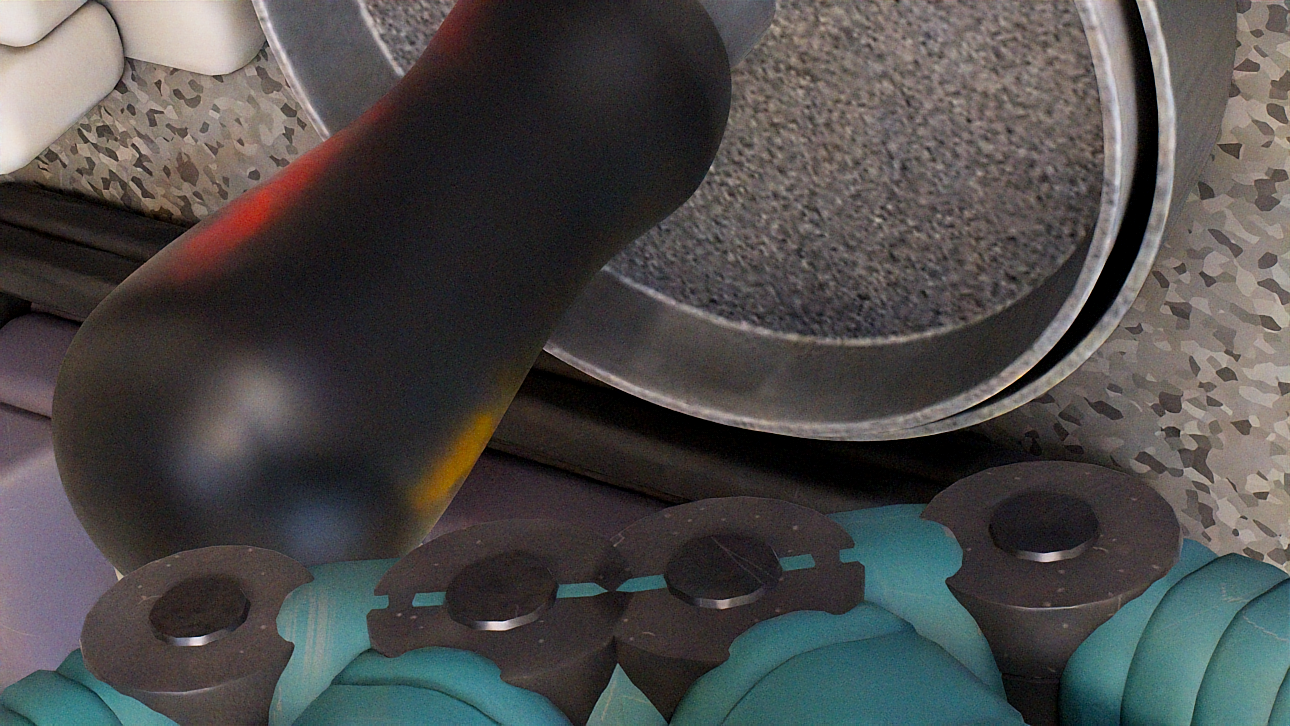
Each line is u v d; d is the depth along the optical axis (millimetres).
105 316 264
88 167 442
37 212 441
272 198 273
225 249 265
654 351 353
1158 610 167
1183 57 283
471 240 272
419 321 263
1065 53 299
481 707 169
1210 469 336
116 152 435
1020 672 171
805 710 162
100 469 260
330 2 359
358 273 263
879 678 163
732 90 331
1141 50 286
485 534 184
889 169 323
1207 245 318
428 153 278
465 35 297
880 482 348
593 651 171
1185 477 339
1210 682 163
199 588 185
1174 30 280
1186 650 164
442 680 170
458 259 270
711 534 180
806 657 165
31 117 374
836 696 161
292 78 356
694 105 296
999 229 318
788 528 179
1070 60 299
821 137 326
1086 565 171
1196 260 320
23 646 421
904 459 352
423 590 180
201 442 253
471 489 380
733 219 343
